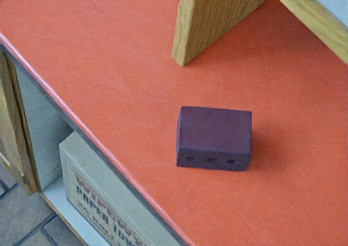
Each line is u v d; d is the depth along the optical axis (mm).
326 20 702
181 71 1007
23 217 1852
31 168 1637
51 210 1862
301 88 1010
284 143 983
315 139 987
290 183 965
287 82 1011
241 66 1015
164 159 965
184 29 932
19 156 1549
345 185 969
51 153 1627
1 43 1013
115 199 1444
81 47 1009
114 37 1017
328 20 699
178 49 980
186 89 999
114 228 1574
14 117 1396
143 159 964
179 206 946
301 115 997
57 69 997
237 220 945
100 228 1672
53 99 989
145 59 1009
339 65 1025
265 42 1029
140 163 962
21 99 1336
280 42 1030
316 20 713
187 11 897
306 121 995
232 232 940
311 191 964
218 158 933
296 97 1005
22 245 1829
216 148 919
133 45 1015
